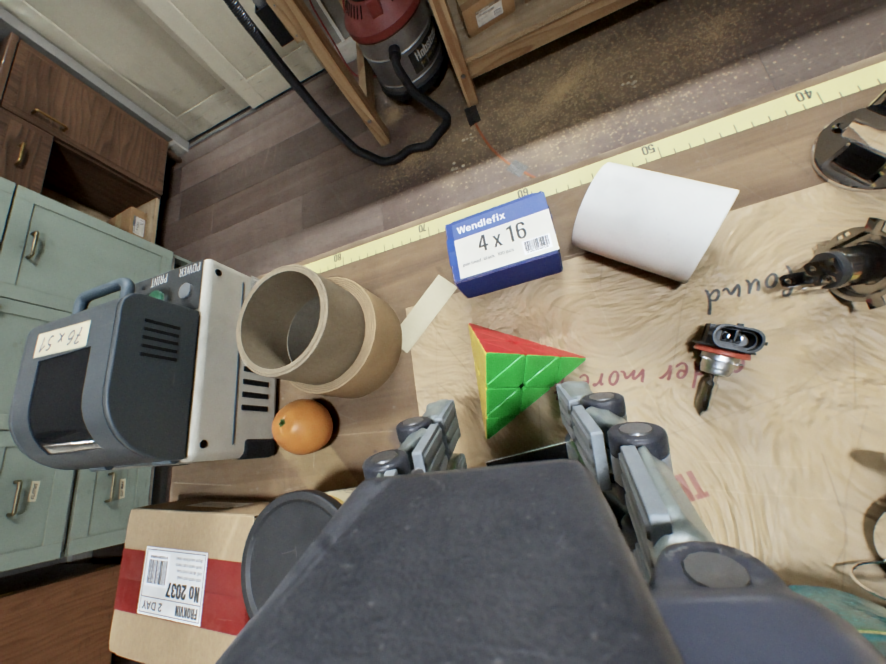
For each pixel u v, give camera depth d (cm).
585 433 11.4
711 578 5.0
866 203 23.0
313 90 186.3
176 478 40.7
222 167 201.6
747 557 5.3
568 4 116.4
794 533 20.9
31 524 117.4
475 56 127.1
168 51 173.2
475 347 27.3
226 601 27.6
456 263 29.1
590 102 126.2
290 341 32.8
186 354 29.3
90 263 148.0
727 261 25.2
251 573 24.4
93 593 134.7
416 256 35.2
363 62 150.6
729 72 110.9
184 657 28.0
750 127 26.6
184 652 28.1
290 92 193.3
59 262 138.7
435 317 32.8
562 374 27.0
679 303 25.7
